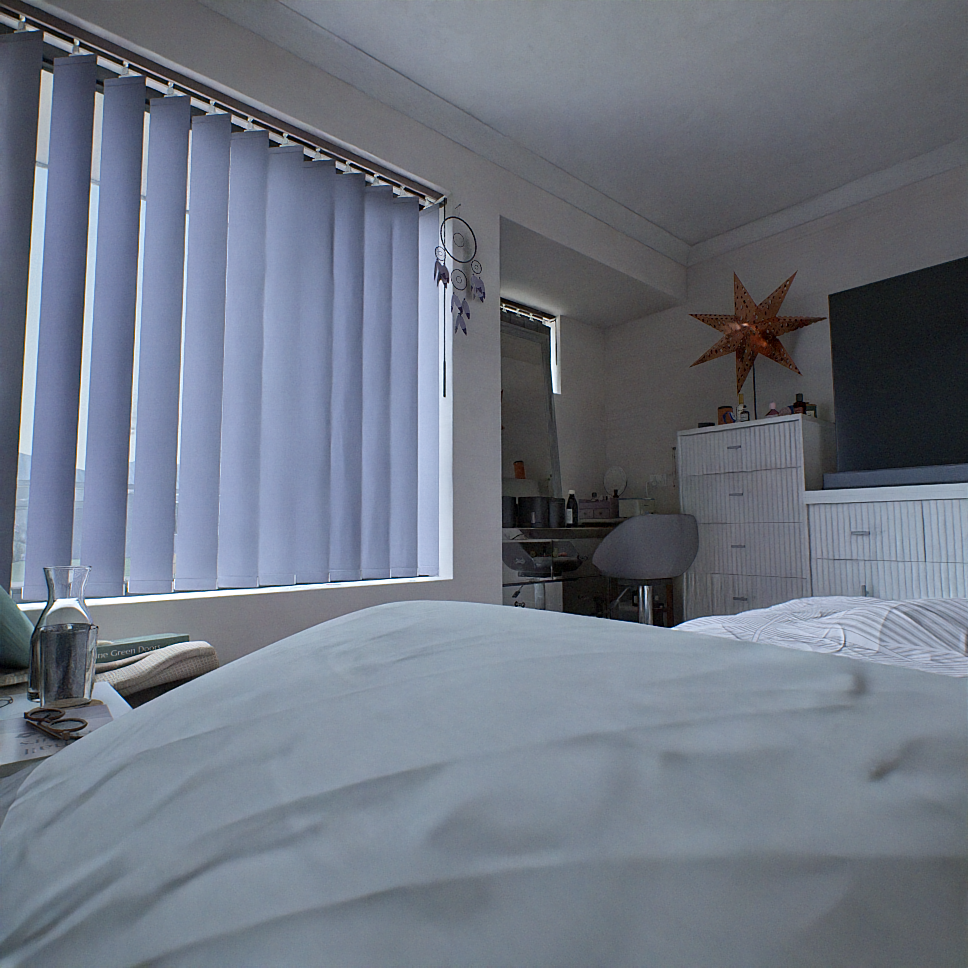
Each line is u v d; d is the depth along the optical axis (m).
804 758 0.223
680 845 0.192
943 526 2.125
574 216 2.857
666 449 3.569
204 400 1.736
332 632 0.513
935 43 2.008
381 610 0.559
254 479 1.787
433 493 2.223
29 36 1.502
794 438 2.603
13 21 1.556
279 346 1.904
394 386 2.205
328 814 0.244
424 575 2.327
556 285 3.252
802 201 2.968
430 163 2.291
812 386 2.964
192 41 1.731
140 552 1.629
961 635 0.885
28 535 1.485
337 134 2.029
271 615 1.774
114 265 1.615
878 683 0.271
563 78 2.154
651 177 2.762
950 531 2.109
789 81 2.175
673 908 0.172
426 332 2.296
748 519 2.739
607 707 0.272
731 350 3.061
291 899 0.205
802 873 0.179
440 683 0.335
